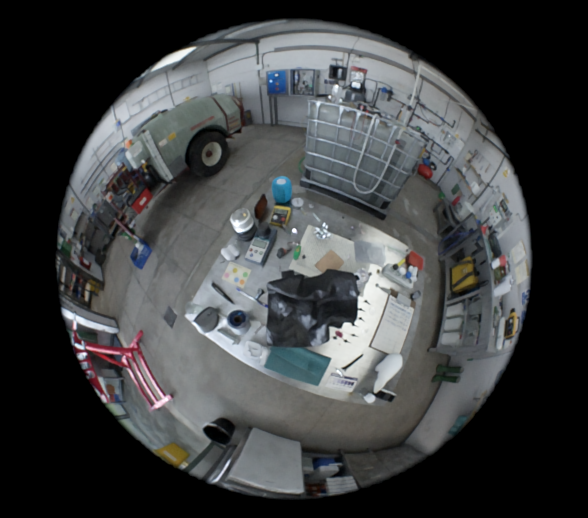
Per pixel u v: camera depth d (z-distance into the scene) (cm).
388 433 56.5
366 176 129.2
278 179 60.4
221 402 84.5
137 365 73.8
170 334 108.2
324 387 37.7
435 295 125.0
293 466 27.2
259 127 300.0
